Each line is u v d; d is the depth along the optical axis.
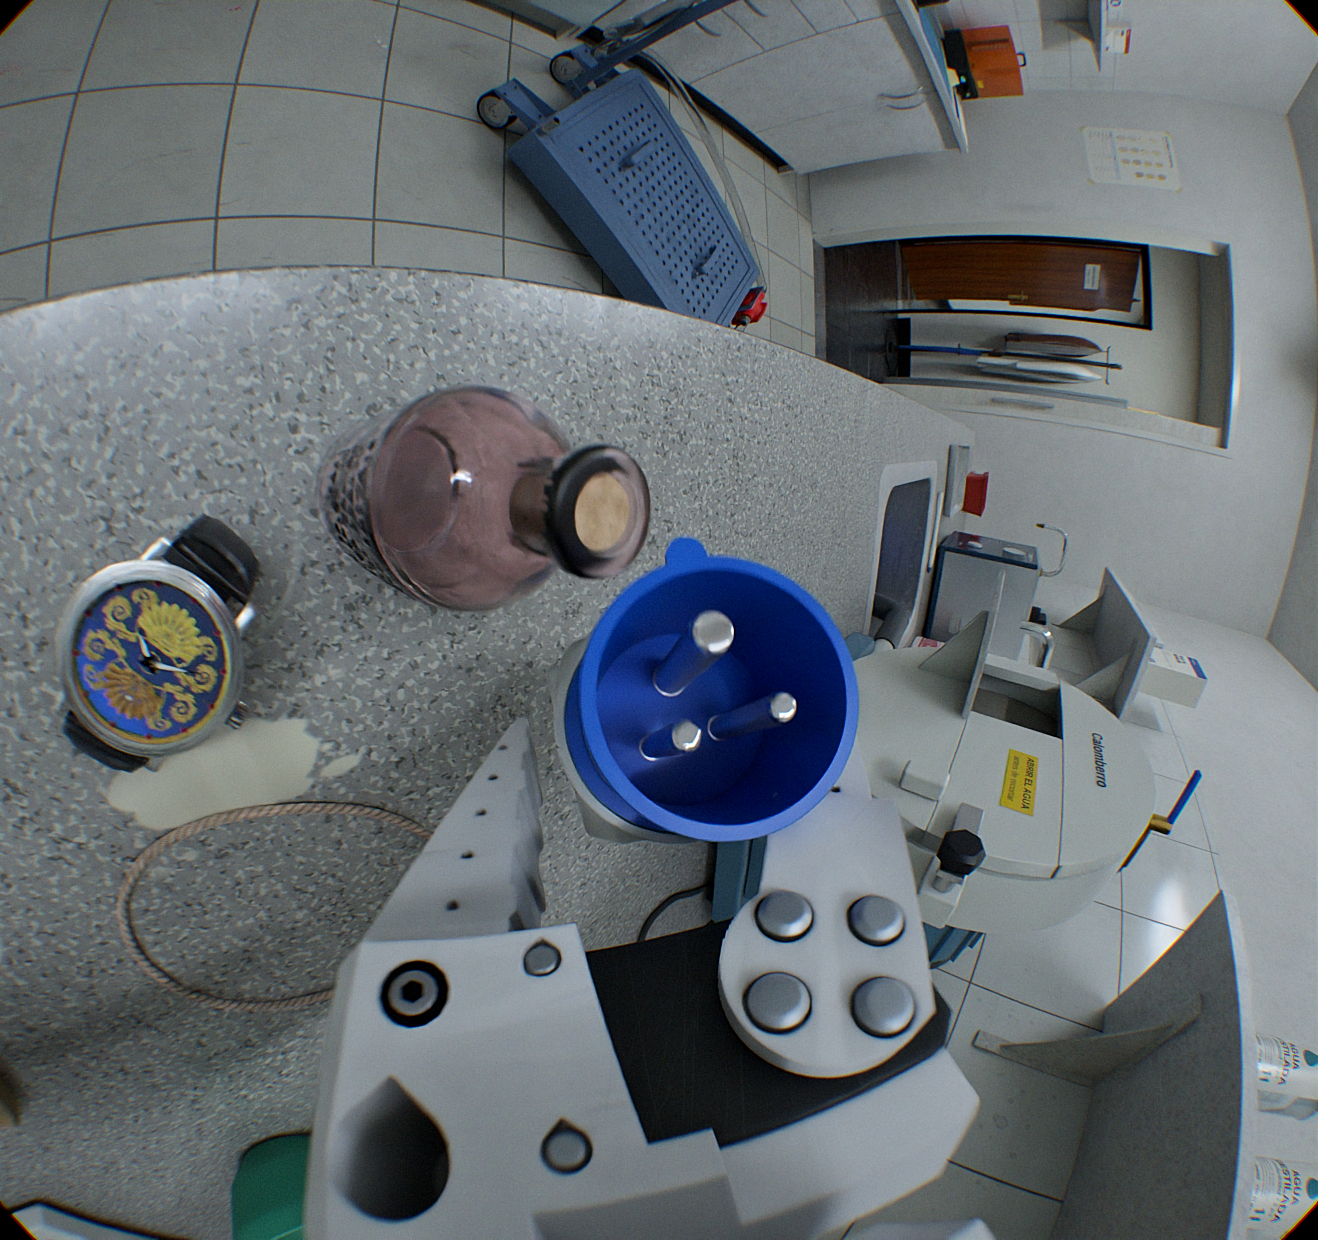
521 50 0.676
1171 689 0.665
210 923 0.107
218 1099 0.095
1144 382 2.058
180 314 0.074
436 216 0.762
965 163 1.286
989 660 0.414
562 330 0.173
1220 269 0.788
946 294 3.256
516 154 0.745
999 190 1.256
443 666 0.173
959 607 0.995
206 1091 0.091
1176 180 0.694
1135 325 1.945
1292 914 0.228
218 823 0.108
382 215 0.679
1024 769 0.263
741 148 1.378
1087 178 0.969
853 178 1.648
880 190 1.599
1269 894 0.280
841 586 0.498
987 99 1.046
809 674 0.066
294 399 0.109
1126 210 0.925
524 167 0.779
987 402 1.746
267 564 0.115
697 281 1.181
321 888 0.144
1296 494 0.805
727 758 0.082
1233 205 0.562
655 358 0.216
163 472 0.084
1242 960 0.133
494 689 0.194
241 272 0.082
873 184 1.604
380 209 0.670
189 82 0.250
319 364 0.111
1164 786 0.554
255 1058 0.115
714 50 0.798
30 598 0.058
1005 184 1.224
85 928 0.067
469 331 0.145
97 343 0.058
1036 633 0.607
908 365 3.267
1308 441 0.702
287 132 0.452
